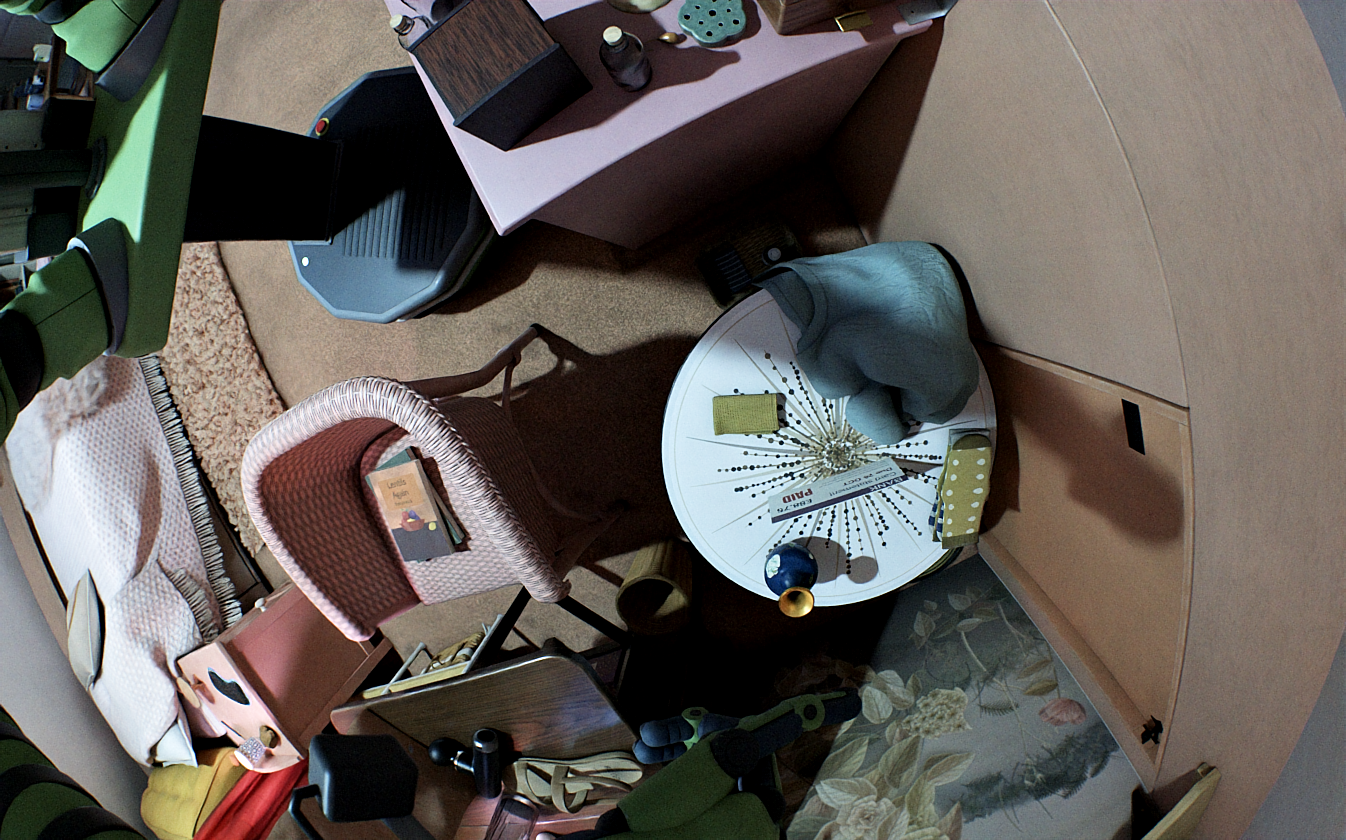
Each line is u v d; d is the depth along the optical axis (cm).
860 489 75.8
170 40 28.2
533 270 127.0
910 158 68.5
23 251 27.7
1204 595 33.2
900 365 68.1
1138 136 24.0
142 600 107.4
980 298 70.2
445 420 69.6
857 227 115.6
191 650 117.3
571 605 129.2
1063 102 30.4
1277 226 14.2
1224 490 28.0
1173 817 29.7
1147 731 48.4
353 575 97.0
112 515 106.7
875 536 86.4
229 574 153.9
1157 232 27.3
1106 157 29.1
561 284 127.4
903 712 101.2
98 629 104.4
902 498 84.0
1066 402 61.0
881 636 128.5
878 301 70.8
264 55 112.4
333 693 135.6
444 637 164.9
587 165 47.0
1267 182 13.5
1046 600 93.1
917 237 83.5
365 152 96.7
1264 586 22.8
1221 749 28.1
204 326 139.9
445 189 97.9
